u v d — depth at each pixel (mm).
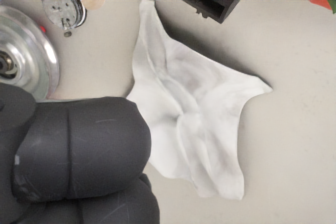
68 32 469
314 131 412
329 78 390
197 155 441
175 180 490
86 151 140
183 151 435
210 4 306
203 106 429
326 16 374
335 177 419
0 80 497
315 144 416
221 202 477
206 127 433
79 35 474
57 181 138
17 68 482
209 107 427
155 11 422
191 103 430
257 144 438
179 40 432
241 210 471
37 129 138
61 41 485
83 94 498
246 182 457
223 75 405
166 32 434
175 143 440
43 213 157
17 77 486
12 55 478
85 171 140
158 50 428
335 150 410
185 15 421
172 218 510
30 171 136
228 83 412
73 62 488
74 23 460
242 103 419
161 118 450
